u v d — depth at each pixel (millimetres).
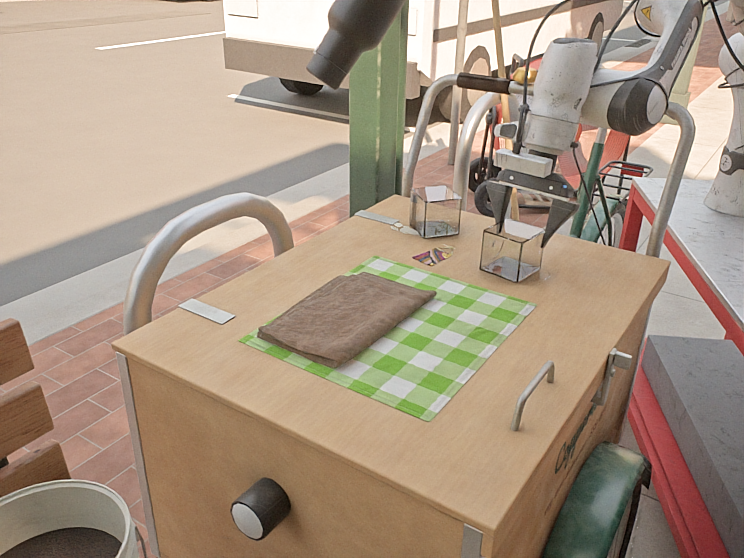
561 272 1202
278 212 1426
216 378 901
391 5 829
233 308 1067
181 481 1021
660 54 1107
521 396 814
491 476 749
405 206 1477
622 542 1363
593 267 1223
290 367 926
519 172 1165
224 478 949
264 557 967
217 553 1041
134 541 815
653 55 1114
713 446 1453
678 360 1740
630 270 1215
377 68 1561
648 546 1615
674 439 1622
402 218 1415
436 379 907
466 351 968
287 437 831
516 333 1016
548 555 1003
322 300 1060
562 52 1084
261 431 857
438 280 1164
